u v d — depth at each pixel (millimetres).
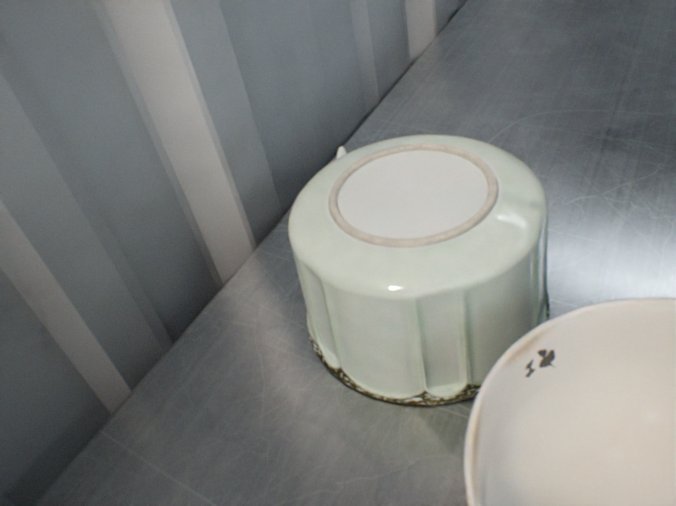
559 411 162
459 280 166
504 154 206
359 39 388
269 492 181
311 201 201
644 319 149
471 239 173
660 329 149
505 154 207
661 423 161
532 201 185
